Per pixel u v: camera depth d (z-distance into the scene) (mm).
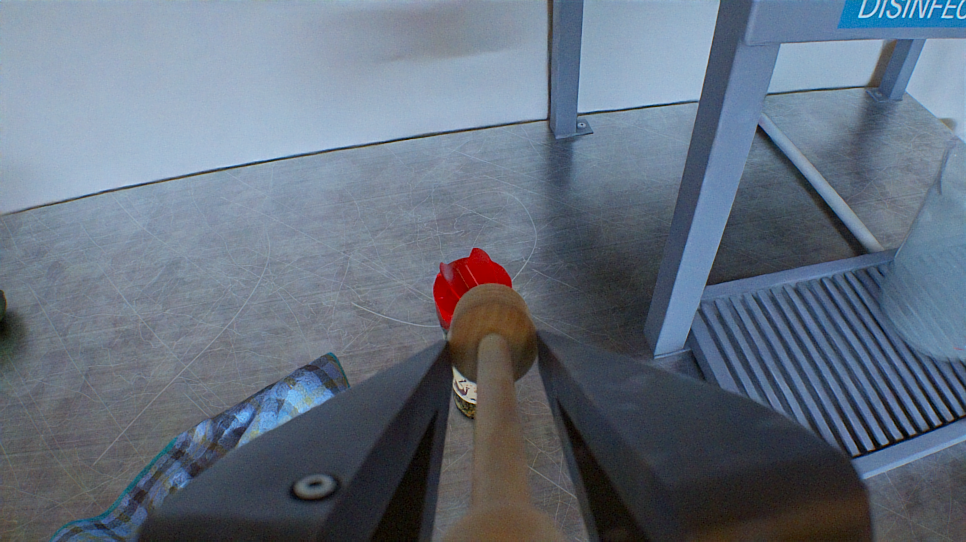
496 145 637
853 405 394
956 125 829
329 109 619
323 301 488
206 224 564
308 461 65
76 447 391
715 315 438
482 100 650
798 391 389
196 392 427
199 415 413
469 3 564
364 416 79
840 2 235
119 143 587
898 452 347
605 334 455
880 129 647
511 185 587
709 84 284
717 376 398
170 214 578
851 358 403
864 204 552
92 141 577
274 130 622
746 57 256
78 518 352
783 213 546
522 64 626
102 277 517
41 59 497
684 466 55
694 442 60
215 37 532
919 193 563
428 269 510
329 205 576
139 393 426
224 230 557
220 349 455
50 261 536
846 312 433
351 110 625
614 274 499
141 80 543
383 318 474
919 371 391
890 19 245
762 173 590
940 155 610
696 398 72
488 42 599
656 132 646
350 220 559
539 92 656
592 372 89
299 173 616
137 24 502
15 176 580
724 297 454
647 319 439
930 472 355
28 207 613
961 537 320
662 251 516
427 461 99
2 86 503
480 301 125
